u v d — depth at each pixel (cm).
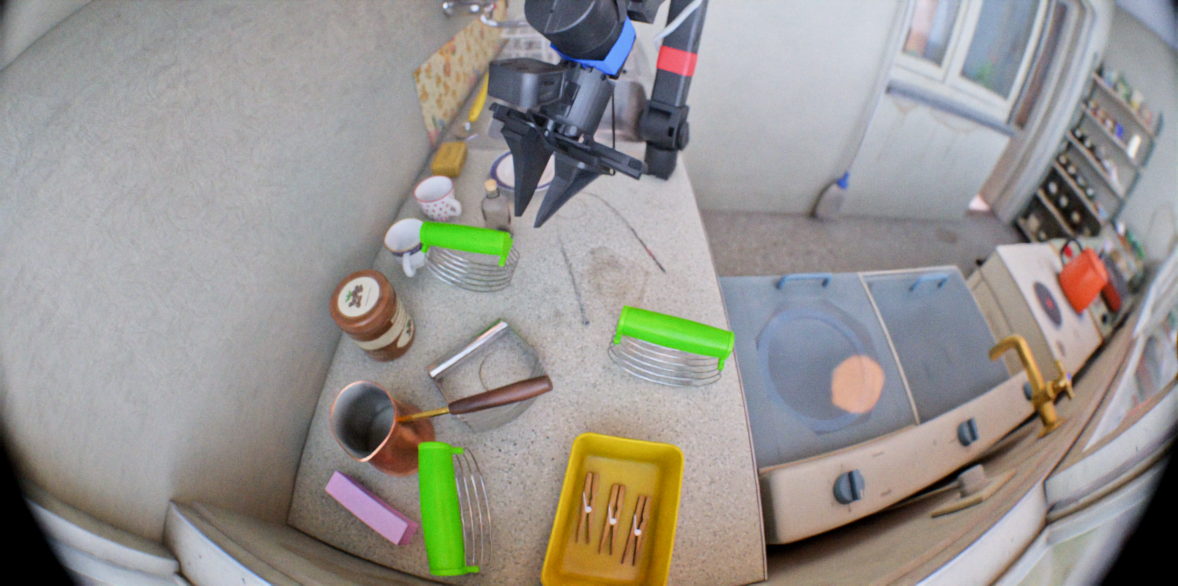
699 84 140.1
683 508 27.8
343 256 42.3
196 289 18.4
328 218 39.0
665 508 25.8
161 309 14.2
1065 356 27.1
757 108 145.7
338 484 24.7
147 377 11.3
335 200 40.4
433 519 19.8
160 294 14.3
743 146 159.9
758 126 151.9
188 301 17.3
